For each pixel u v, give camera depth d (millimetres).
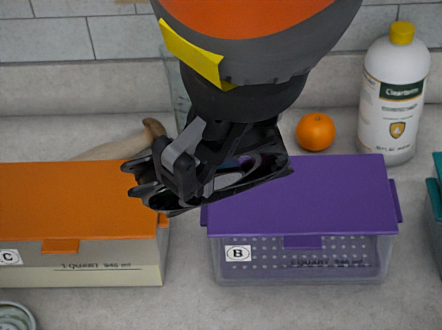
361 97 945
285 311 824
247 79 324
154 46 1033
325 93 1073
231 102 360
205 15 260
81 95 1090
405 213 923
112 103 1100
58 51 1044
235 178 545
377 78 890
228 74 311
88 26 1013
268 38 271
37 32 1021
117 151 1004
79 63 1051
